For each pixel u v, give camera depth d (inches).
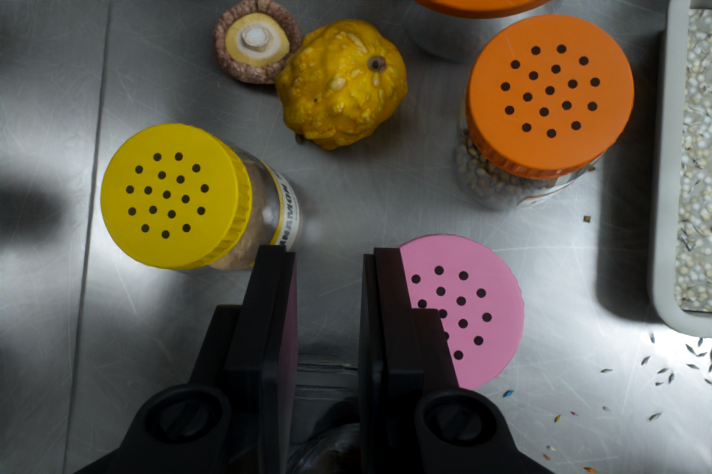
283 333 3.41
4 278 11.51
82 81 13.61
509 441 2.72
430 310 4.13
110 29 14.53
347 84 11.10
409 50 13.42
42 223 12.52
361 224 13.29
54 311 13.10
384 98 11.39
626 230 12.47
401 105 13.35
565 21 8.32
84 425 13.88
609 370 12.28
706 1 11.52
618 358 12.31
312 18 13.80
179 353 13.68
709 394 12.02
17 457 12.19
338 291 13.25
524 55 8.37
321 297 13.30
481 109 8.40
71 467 13.85
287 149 13.66
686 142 11.61
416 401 3.10
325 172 13.49
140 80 14.31
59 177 12.99
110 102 14.38
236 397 3.06
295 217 12.12
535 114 8.29
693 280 11.37
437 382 3.41
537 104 8.29
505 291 8.23
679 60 10.99
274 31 13.18
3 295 11.51
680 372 12.12
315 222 13.44
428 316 4.04
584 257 12.55
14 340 11.89
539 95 8.30
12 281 11.74
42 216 12.51
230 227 8.92
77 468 13.83
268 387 3.09
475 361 8.22
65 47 12.93
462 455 2.63
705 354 12.05
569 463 12.30
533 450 12.42
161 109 14.18
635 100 12.64
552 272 12.63
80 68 13.50
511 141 8.31
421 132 13.24
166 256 8.98
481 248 8.32
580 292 12.51
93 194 14.27
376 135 13.39
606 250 12.50
